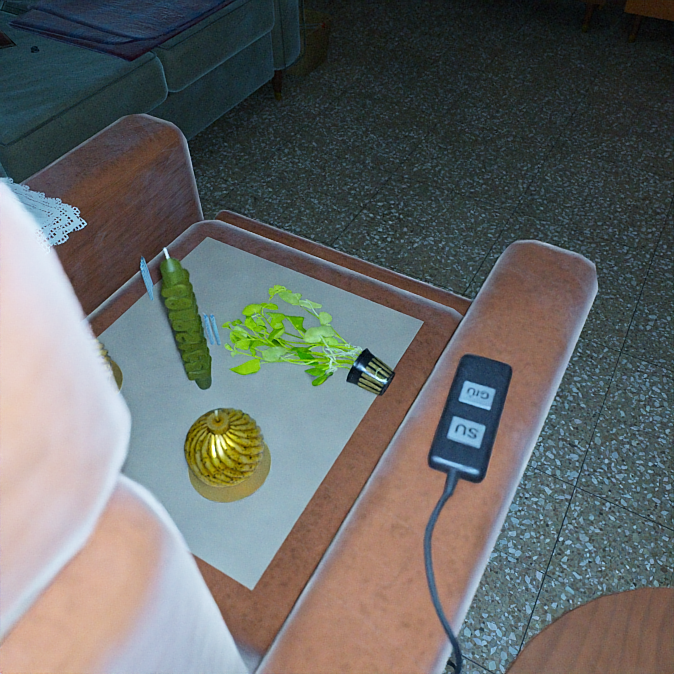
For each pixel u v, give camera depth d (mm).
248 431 684
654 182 1906
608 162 1981
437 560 510
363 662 459
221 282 948
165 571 310
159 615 302
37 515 216
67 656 263
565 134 2095
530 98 2262
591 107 2214
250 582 645
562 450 1280
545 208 1824
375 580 499
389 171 1959
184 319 703
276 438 761
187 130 1812
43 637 261
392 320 891
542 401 629
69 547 251
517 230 1758
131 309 911
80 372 227
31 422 198
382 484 563
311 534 680
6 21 1693
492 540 549
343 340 828
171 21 1644
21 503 206
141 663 303
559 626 535
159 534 308
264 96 2291
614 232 1748
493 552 1139
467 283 1615
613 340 1479
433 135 2099
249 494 709
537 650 522
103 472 253
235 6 1765
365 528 532
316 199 1865
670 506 1195
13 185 865
